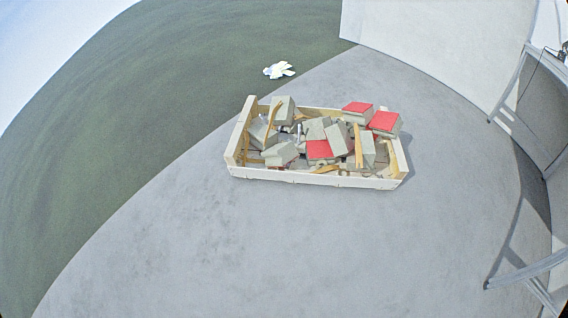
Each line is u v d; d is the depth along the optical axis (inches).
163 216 22.32
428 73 45.22
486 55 25.01
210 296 16.11
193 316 14.28
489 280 9.98
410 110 33.95
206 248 19.82
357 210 22.04
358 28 53.93
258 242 20.35
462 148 26.75
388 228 20.02
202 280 17.28
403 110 33.92
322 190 24.19
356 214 21.72
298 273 17.87
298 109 29.30
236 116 34.26
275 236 20.74
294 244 20.03
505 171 21.43
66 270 13.13
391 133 21.99
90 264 15.67
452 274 13.98
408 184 23.53
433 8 30.29
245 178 25.92
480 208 18.54
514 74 17.39
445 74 40.43
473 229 16.86
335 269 17.79
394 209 21.49
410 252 17.54
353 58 49.37
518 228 12.84
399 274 16.13
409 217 20.46
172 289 16.14
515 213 14.99
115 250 18.21
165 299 15.15
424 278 14.96
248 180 25.70
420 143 28.19
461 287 12.23
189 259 18.82
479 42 24.82
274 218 22.17
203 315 14.51
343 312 14.48
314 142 25.78
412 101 36.02
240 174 24.91
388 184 21.93
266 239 20.55
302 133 30.70
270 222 21.87
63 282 11.25
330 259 18.59
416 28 38.95
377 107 34.49
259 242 20.34
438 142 28.10
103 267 16.03
